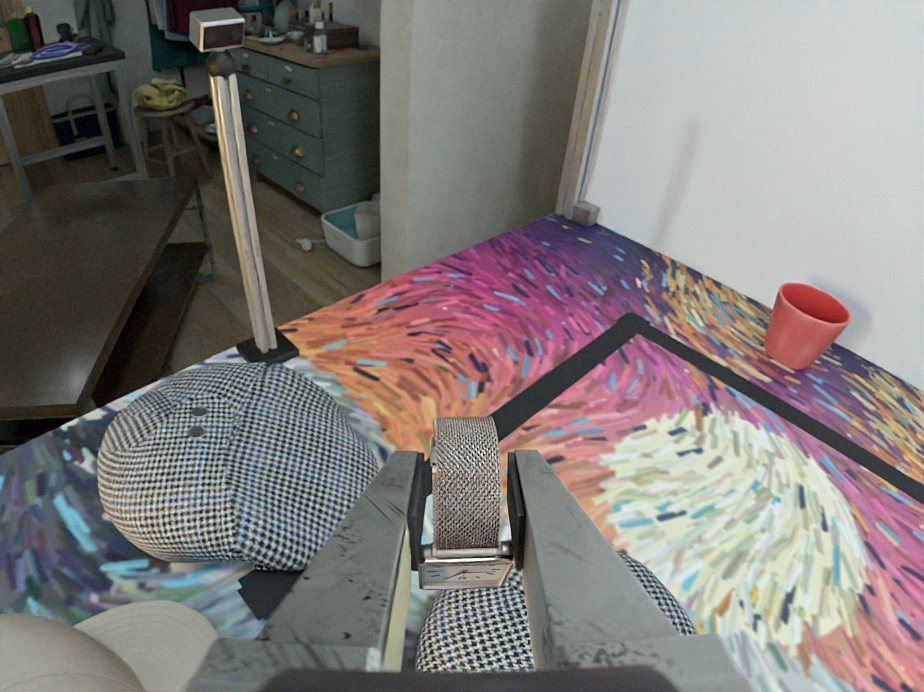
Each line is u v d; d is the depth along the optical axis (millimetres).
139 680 350
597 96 893
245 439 444
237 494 404
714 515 523
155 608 394
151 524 375
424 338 712
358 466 499
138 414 434
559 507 124
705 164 838
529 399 637
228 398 464
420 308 765
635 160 928
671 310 819
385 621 88
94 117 3056
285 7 2442
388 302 770
